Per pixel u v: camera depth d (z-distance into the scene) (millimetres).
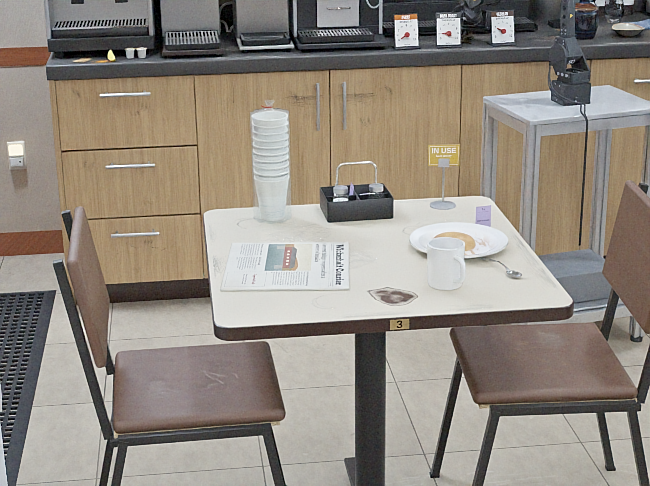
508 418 3679
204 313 4446
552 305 2578
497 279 2717
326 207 3082
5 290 4675
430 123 4391
